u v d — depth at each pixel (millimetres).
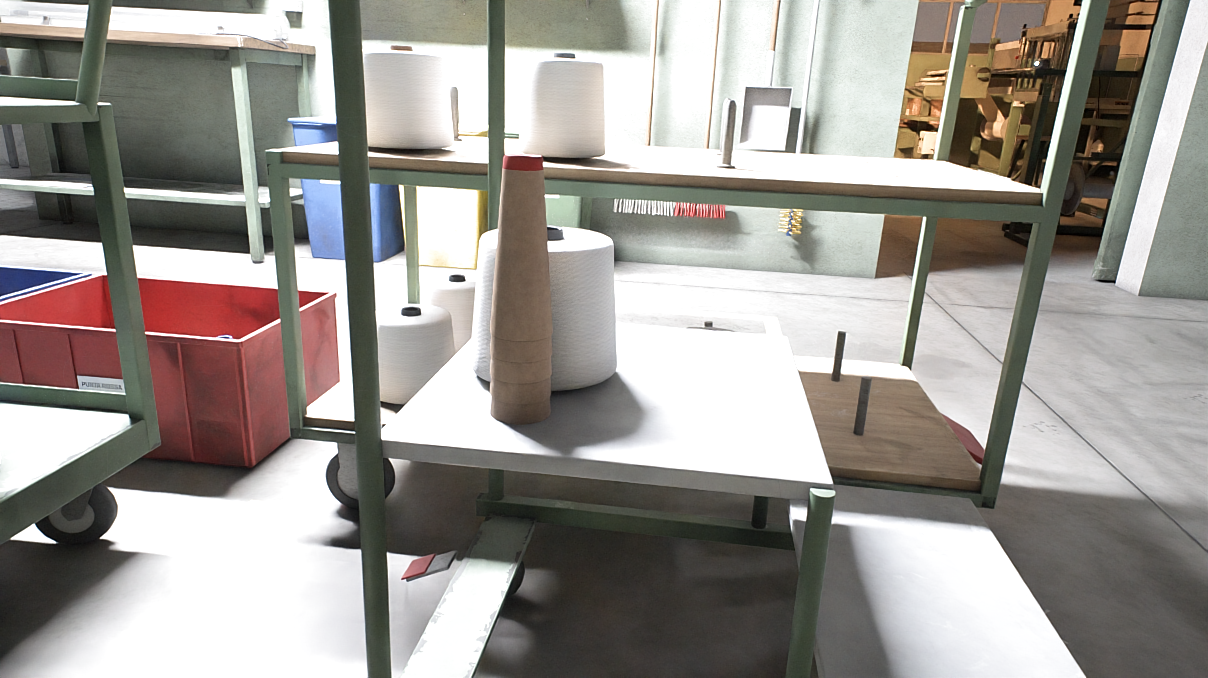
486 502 1235
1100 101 8851
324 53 3631
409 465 1666
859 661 795
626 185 1196
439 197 3342
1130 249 3569
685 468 699
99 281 1960
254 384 1592
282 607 1210
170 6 3662
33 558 1310
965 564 971
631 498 1572
